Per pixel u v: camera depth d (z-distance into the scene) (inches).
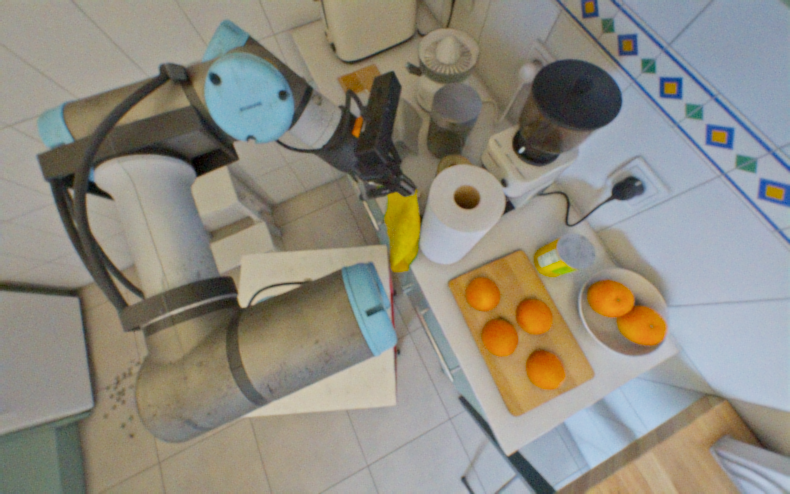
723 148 15.36
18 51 25.76
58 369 49.42
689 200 17.95
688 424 20.77
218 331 7.38
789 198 13.91
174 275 7.64
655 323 19.85
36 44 25.88
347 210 65.49
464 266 25.26
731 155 15.19
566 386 21.63
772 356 17.46
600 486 19.64
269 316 7.37
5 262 45.90
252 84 7.84
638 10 16.19
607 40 18.30
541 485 23.53
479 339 22.71
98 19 26.26
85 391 51.82
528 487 25.01
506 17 24.86
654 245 21.38
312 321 7.16
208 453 51.14
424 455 50.79
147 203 7.84
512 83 27.59
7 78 27.00
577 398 22.00
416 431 51.93
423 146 29.12
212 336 7.30
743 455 18.64
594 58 19.54
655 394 27.93
